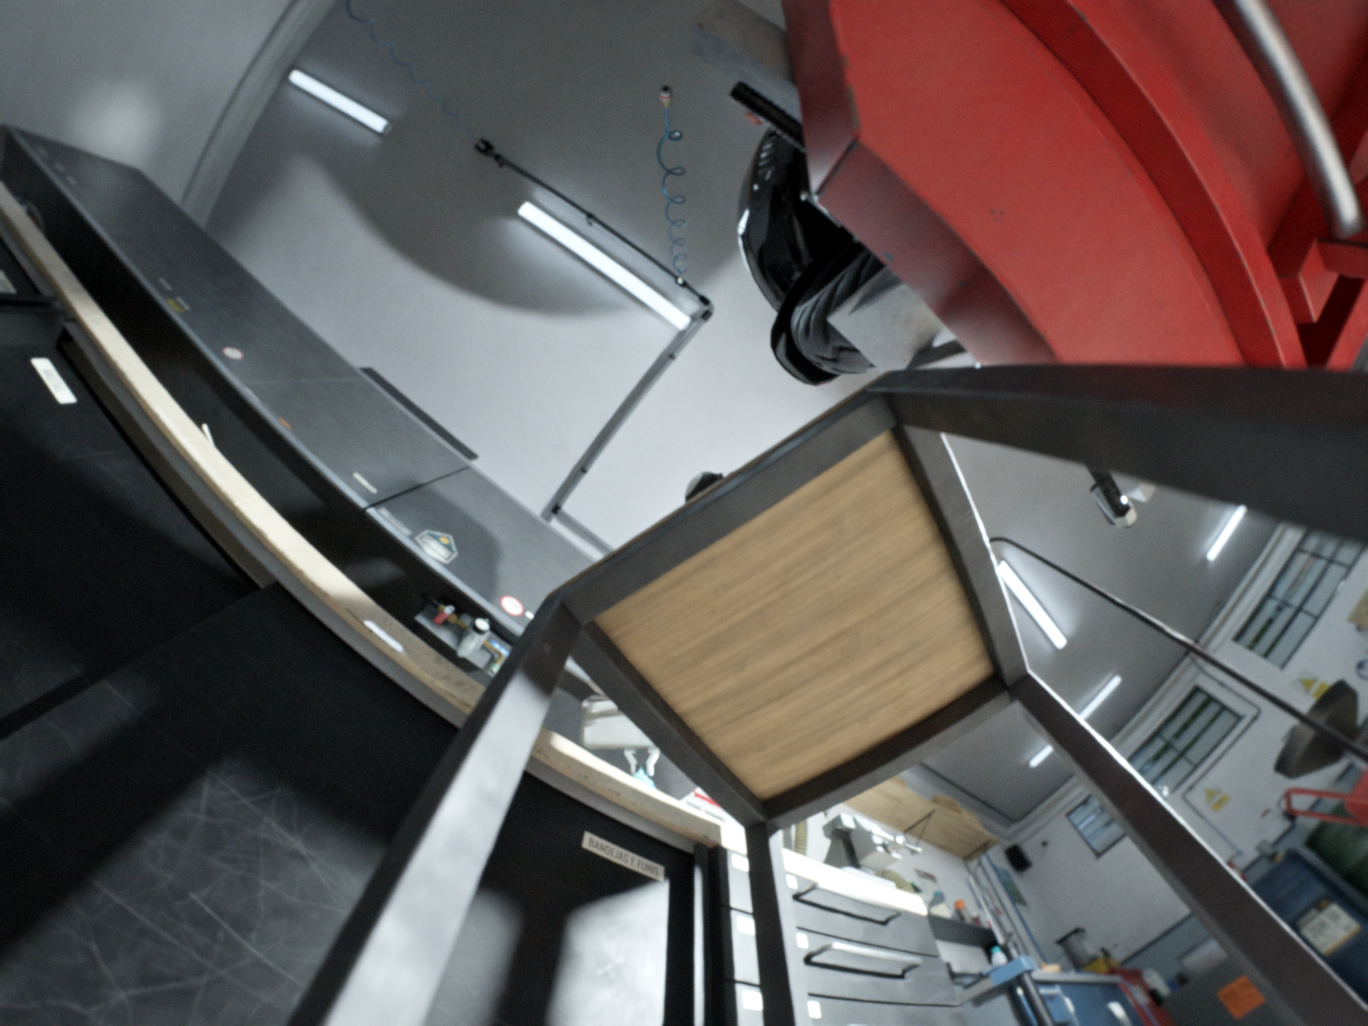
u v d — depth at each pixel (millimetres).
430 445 1774
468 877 153
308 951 167
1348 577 1753
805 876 521
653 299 2244
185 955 115
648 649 436
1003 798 3390
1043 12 159
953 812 2611
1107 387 125
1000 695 415
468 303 2285
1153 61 145
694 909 375
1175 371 101
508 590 1402
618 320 2316
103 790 138
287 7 1414
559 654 336
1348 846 914
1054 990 798
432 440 1821
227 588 346
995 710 421
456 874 149
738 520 363
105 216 930
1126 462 122
